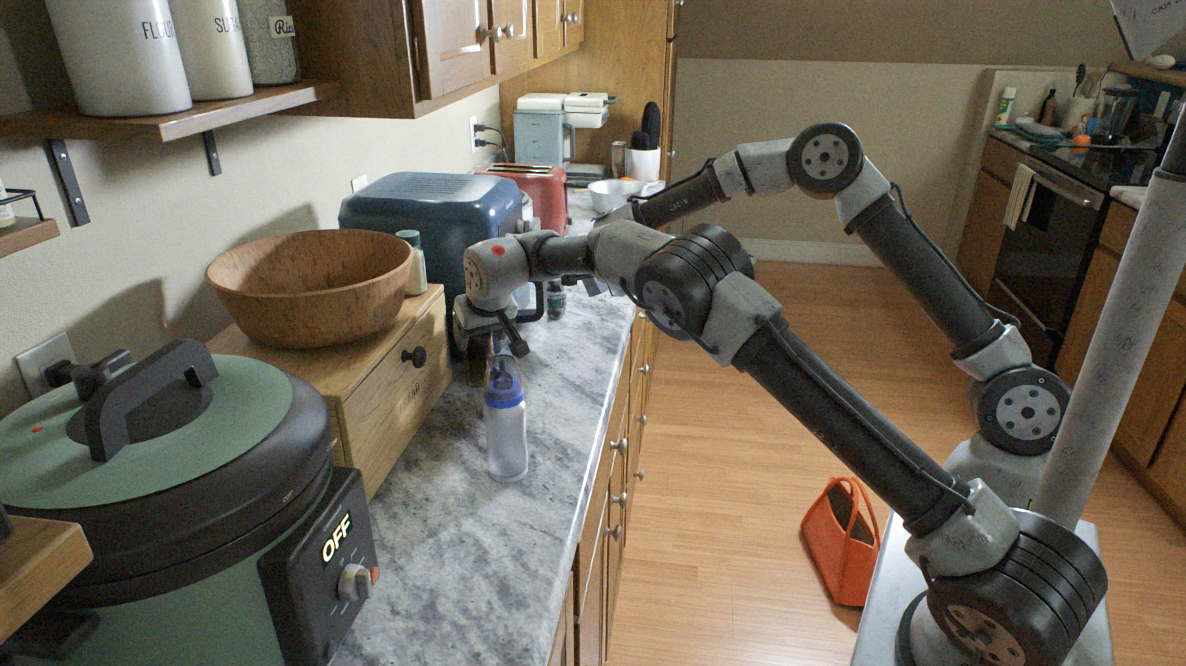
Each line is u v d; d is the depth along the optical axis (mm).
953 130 4061
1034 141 3409
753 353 770
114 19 720
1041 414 988
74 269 877
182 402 658
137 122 738
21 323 813
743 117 4194
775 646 1876
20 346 814
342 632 713
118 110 753
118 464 577
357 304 937
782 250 4509
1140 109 3397
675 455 2641
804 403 757
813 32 3771
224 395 672
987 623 679
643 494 2436
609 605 1606
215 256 1134
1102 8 3401
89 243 896
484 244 1064
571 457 1085
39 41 809
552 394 1253
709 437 2750
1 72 768
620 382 1464
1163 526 2313
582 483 1028
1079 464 820
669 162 3142
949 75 3937
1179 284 2259
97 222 906
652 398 3008
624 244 859
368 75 1104
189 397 667
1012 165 3529
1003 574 678
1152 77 3416
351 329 957
